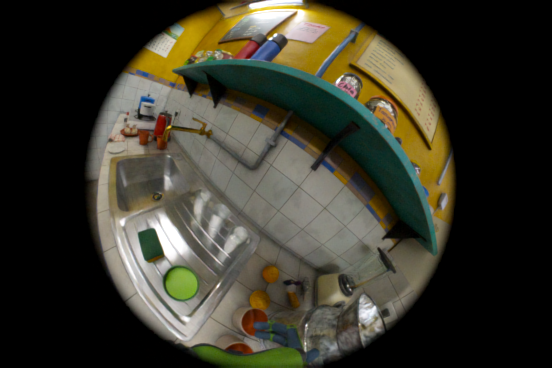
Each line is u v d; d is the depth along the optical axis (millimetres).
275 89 228
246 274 283
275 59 294
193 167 569
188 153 604
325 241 412
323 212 391
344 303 194
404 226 207
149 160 351
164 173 497
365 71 165
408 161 90
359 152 233
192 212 355
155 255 132
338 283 267
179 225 274
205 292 163
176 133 637
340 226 375
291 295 254
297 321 107
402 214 201
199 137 534
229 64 163
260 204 481
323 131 313
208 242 306
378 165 189
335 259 411
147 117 406
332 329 54
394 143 99
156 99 525
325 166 352
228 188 527
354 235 357
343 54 178
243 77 225
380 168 189
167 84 510
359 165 307
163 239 196
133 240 112
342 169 331
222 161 503
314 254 446
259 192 468
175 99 588
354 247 364
